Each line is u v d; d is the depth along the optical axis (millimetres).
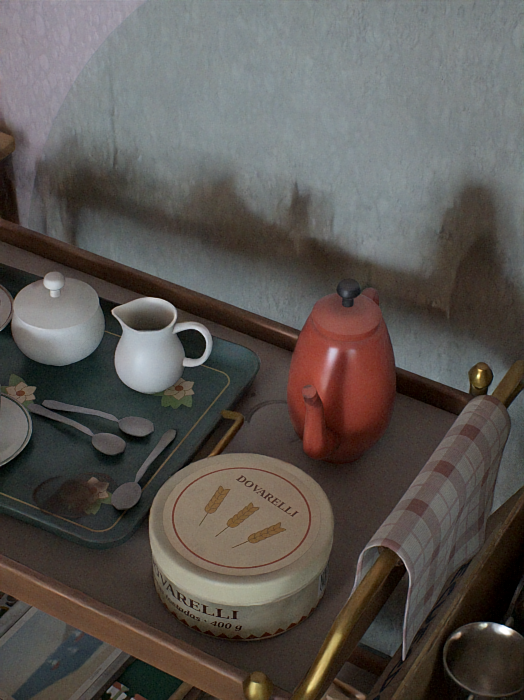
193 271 1729
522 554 1417
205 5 1500
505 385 1264
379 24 1406
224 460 1238
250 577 1139
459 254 1513
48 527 1249
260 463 1237
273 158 1568
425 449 1355
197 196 1657
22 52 1671
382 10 1396
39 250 1572
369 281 1597
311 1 1431
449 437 1206
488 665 1264
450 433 1213
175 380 1389
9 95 1722
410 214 1516
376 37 1416
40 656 1653
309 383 1270
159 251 1740
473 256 1505
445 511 1153
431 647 1210
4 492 1297
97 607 1175
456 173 1458
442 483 1158
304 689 1069
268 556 1156
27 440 1334
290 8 1448
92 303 1404
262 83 1519
